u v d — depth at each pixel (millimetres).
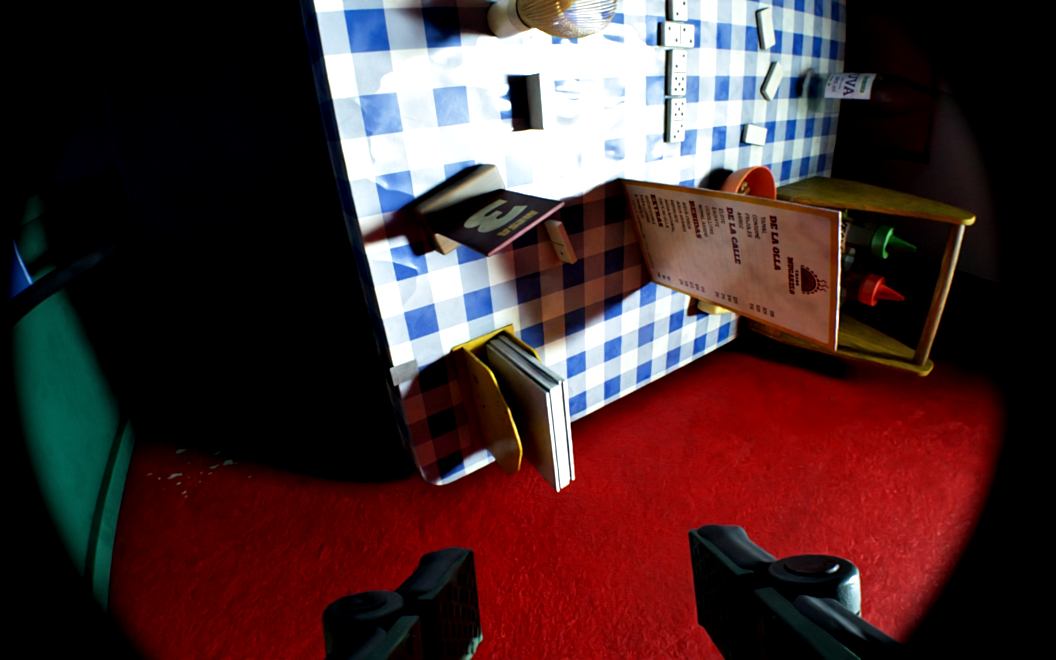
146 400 727
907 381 604
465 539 450
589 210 469
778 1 514
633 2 408
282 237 979
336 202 602
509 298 454
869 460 482
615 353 574
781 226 346
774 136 599
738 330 722
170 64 446
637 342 590
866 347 623
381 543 452
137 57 423
